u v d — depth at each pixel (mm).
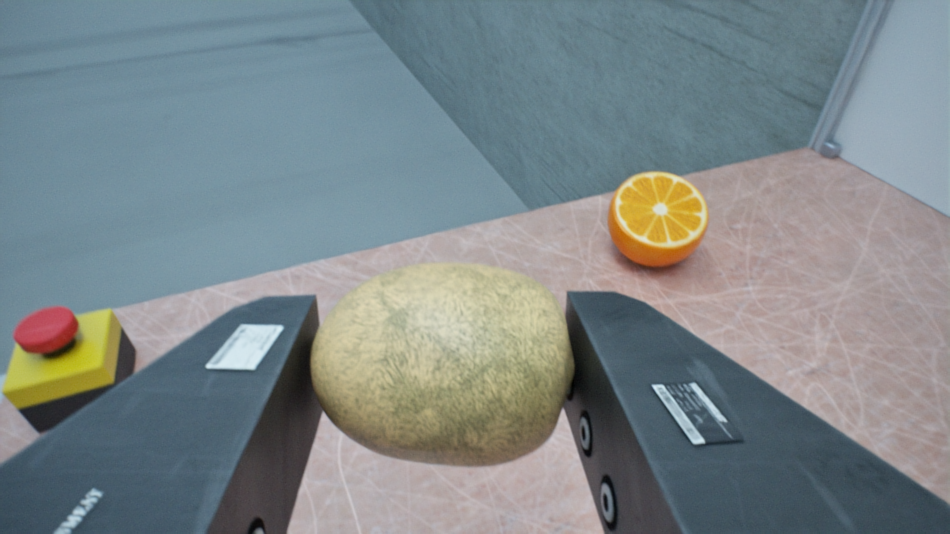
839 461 68
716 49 983
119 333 447
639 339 95
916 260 585
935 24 614
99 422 72
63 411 406
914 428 420
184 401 77
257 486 72
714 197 680
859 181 715
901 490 64
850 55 697
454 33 2217
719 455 69
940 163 646
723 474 66
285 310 102
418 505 372
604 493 84
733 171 732
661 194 547
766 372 464
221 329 95
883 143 704
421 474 390
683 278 559
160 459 66
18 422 418
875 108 703
